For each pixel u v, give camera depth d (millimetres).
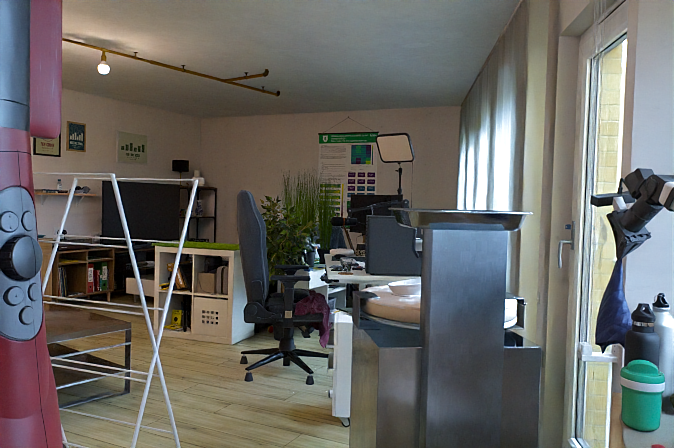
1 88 406
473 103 5316
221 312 4870
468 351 1894
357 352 2325
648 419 1256
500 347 1908
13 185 415
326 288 5554
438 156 7002
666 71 1833
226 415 3287
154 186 7474
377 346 1951
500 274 1899
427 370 1887
